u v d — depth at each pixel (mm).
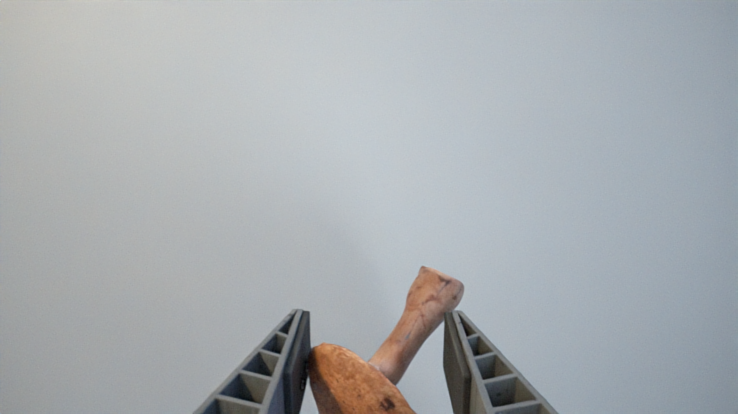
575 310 328
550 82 313
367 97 303
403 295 316
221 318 306
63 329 297
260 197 302
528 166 317
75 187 291
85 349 300
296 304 310
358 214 309
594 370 333
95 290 297
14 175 288
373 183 308
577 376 332
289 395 115
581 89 316
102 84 288
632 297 331
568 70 314
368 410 117
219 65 293
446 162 311
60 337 298
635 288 331
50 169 289
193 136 295
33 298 294
